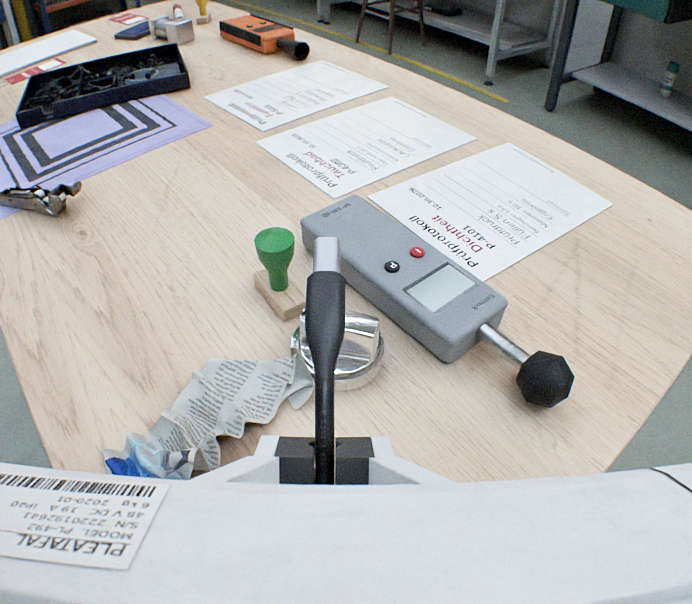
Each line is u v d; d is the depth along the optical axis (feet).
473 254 1.408
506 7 10.852
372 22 12.807
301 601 0.183
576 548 0.214
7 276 1.325
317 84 2.243
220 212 1.535
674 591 0.178
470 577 0.198
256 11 13.711
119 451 0.948
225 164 1.737
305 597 0.185
